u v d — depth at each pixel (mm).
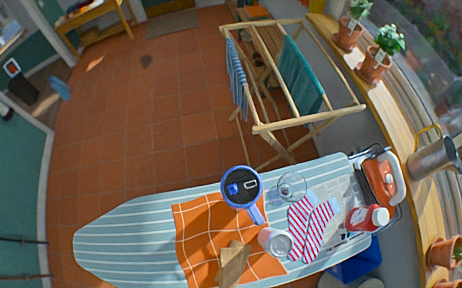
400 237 613
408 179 460
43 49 2315
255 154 1549
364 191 538
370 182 521
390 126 556
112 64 2239
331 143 1300
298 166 596
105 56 2355
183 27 2430
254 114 637
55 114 1970
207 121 1718
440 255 257
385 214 348
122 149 1657
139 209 568
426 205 403
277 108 1689
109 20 2450
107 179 1534
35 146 1475
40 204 1357
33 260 980
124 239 524
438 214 372
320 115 610
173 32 2390
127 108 1868
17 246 862
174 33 2391
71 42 2249
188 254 500
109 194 1471
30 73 2578
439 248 280
